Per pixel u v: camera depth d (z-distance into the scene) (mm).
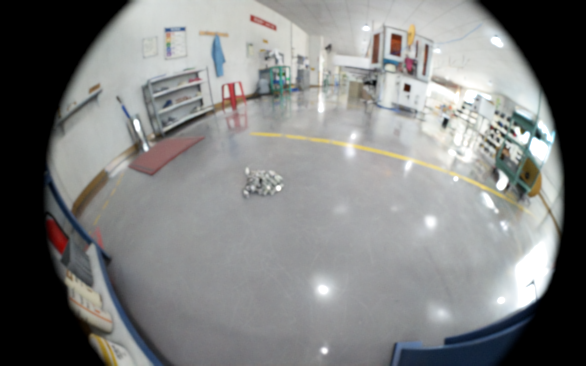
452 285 278
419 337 199
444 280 299
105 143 730
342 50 8040
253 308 290
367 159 812
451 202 552
